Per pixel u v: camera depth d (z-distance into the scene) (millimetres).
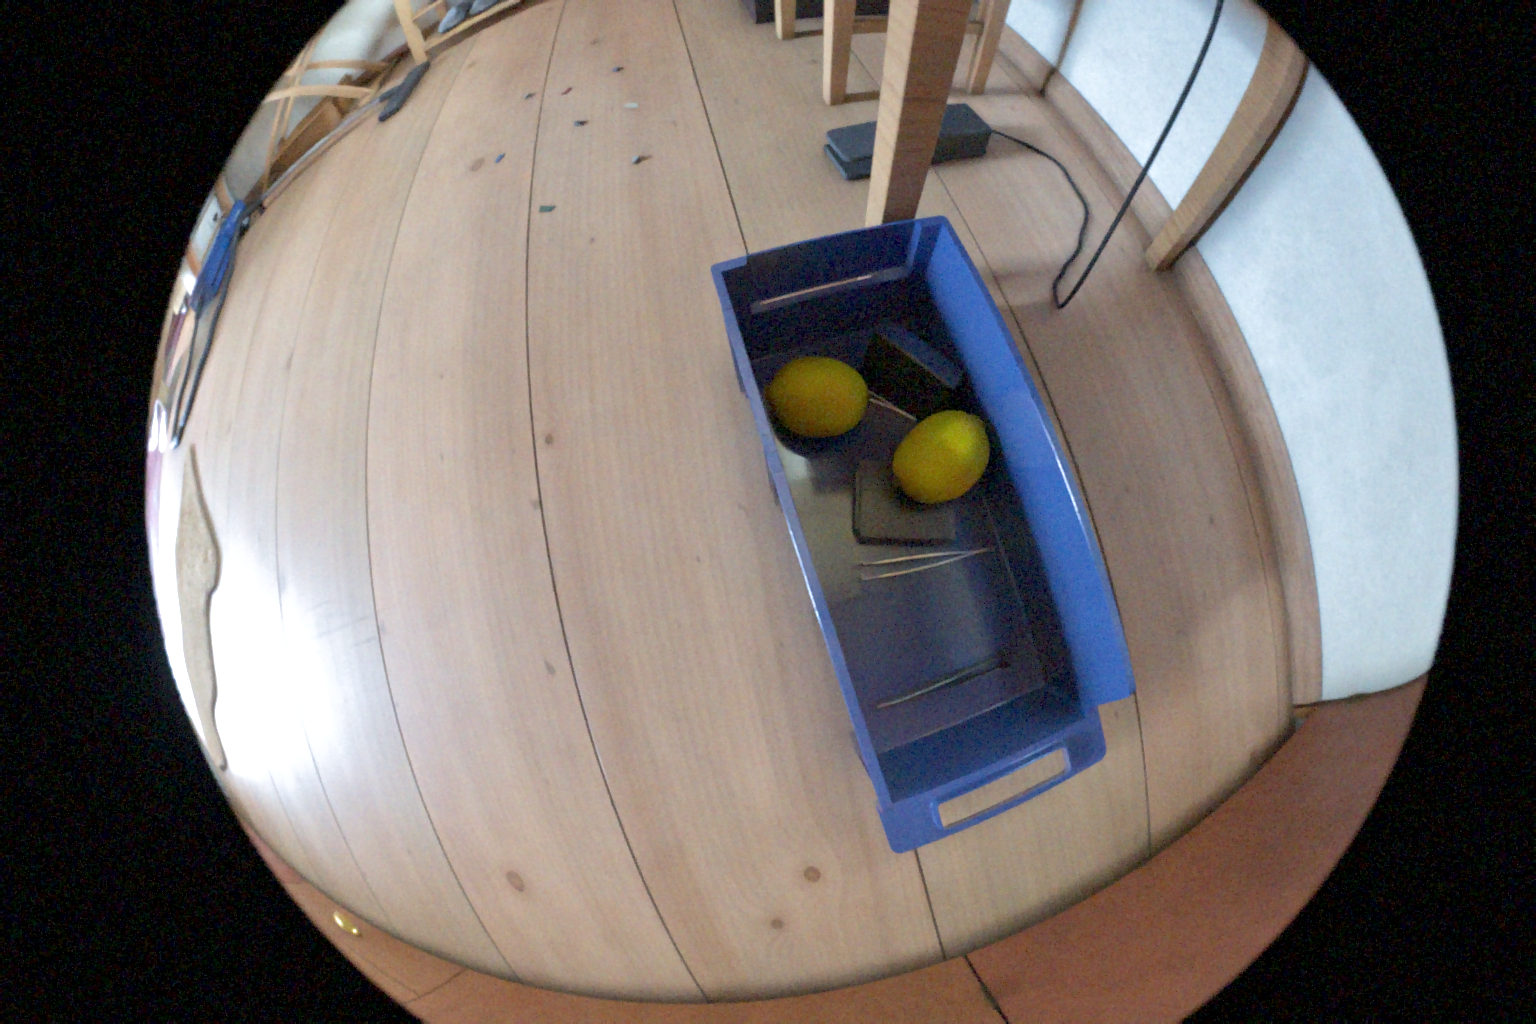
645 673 510
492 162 697
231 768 353
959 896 445
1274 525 540
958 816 472
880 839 467
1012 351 419
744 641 520
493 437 571
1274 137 310
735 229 641
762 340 559
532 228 649
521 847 449
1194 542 544
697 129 696
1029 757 406
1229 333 563
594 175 673
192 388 584
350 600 514
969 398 524
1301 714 443
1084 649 414
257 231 764
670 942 425
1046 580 462
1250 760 462
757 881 453
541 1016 252
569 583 531
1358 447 349
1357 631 347
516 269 631
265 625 490
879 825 471
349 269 654
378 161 741
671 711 501
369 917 353
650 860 456
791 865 459
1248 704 486
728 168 671
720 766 487
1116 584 533
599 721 495
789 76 736
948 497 480
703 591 532
